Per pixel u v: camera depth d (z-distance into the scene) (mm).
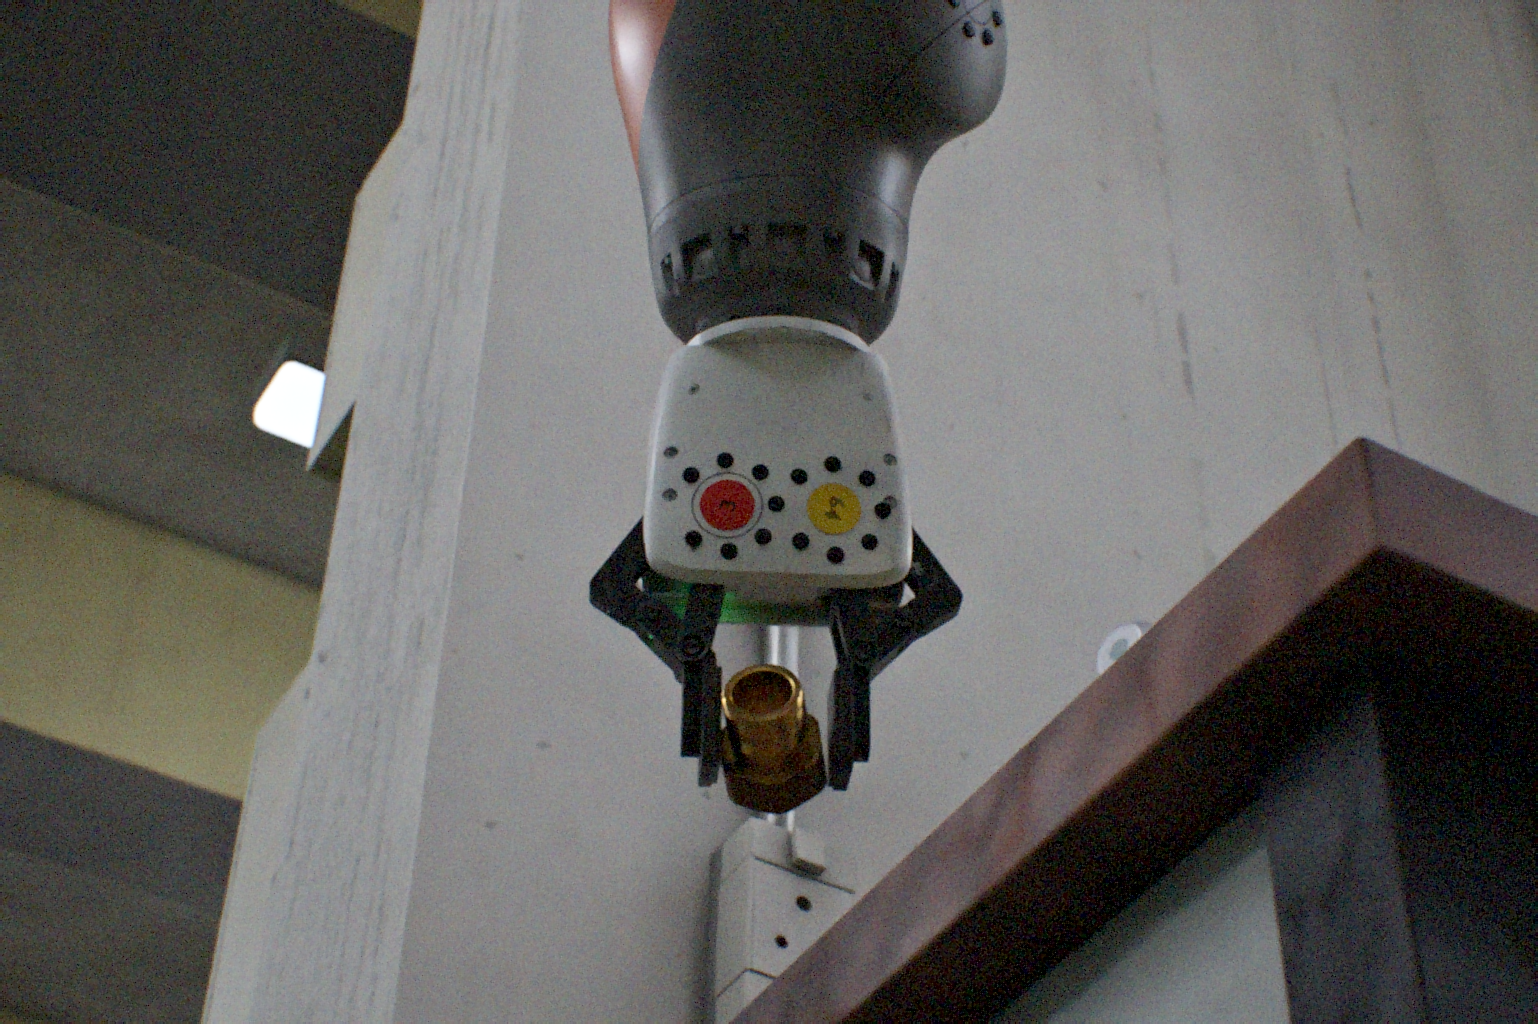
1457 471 2155
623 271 1780
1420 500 688
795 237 1086
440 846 1425
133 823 5647
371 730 1568
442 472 1640
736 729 1020
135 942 7003
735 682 1028
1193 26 2368
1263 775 710
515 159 1791
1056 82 2197
